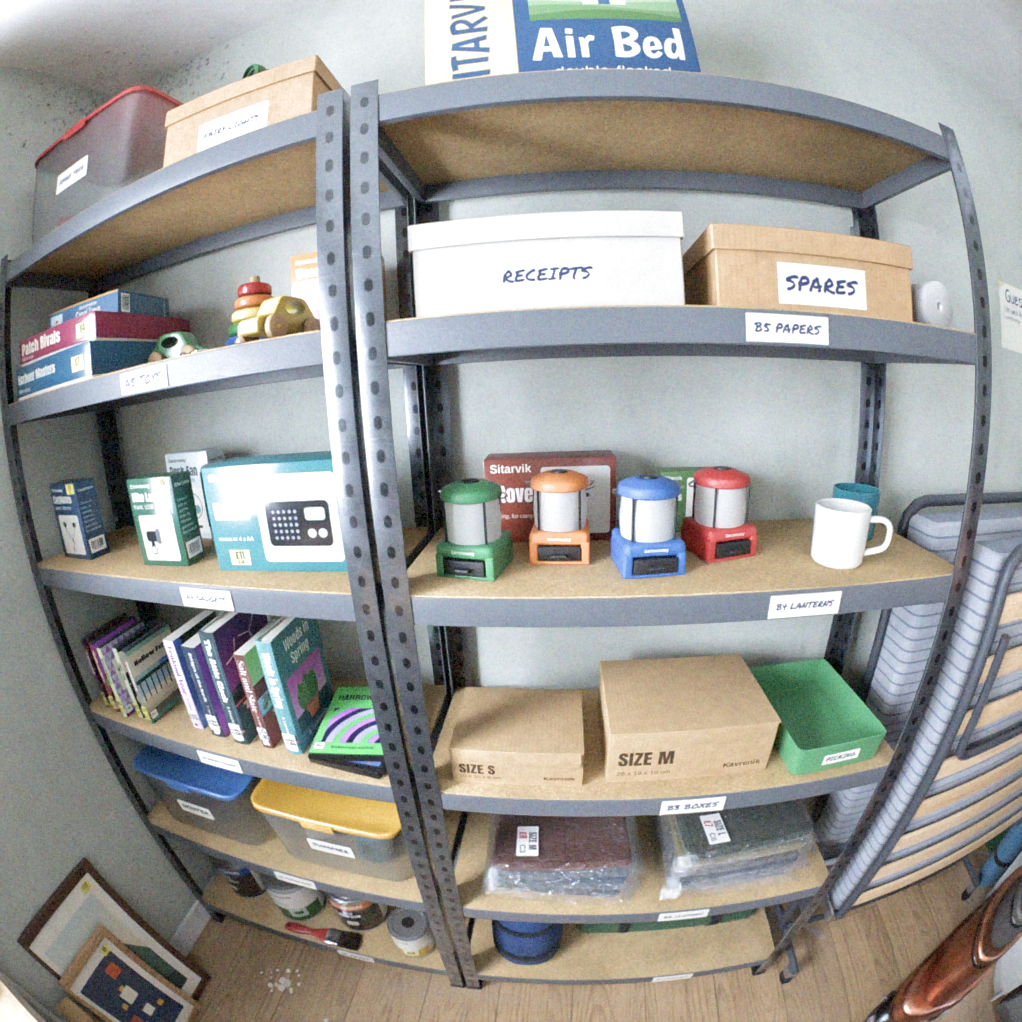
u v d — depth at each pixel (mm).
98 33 409
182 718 780
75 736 734
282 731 708
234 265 794
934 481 716
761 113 426
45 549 735
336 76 678
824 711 705
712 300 491
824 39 522
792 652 838
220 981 738
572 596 539
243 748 718
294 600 588
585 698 854
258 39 660
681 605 522
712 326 446
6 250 551
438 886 736
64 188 511
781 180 610
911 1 266
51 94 480
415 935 844
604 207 696
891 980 475
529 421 800
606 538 720
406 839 681
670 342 456
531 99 409
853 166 503
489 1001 804
